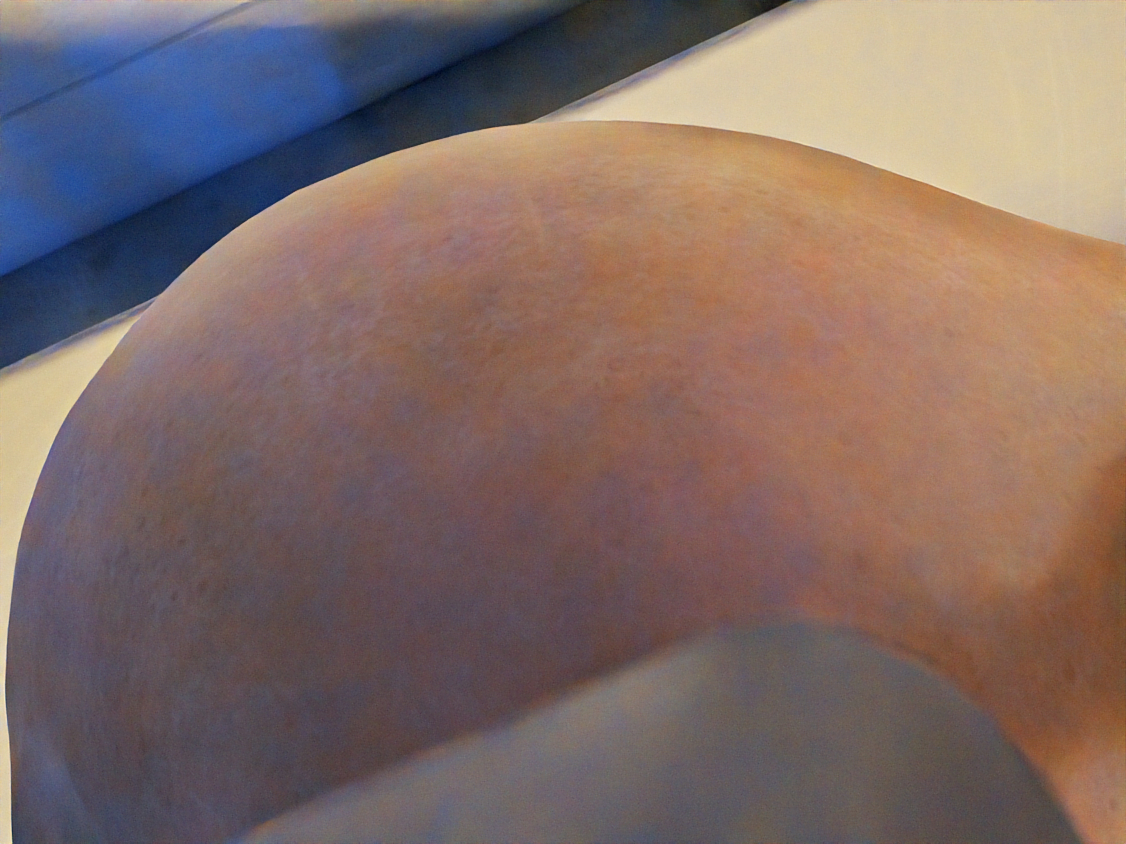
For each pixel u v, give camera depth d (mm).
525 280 104
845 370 102
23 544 119
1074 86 367
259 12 1083
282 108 1231
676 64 370
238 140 1249
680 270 104
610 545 96
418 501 98
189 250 1287
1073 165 366
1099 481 105
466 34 1251
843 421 101
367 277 107
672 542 96
